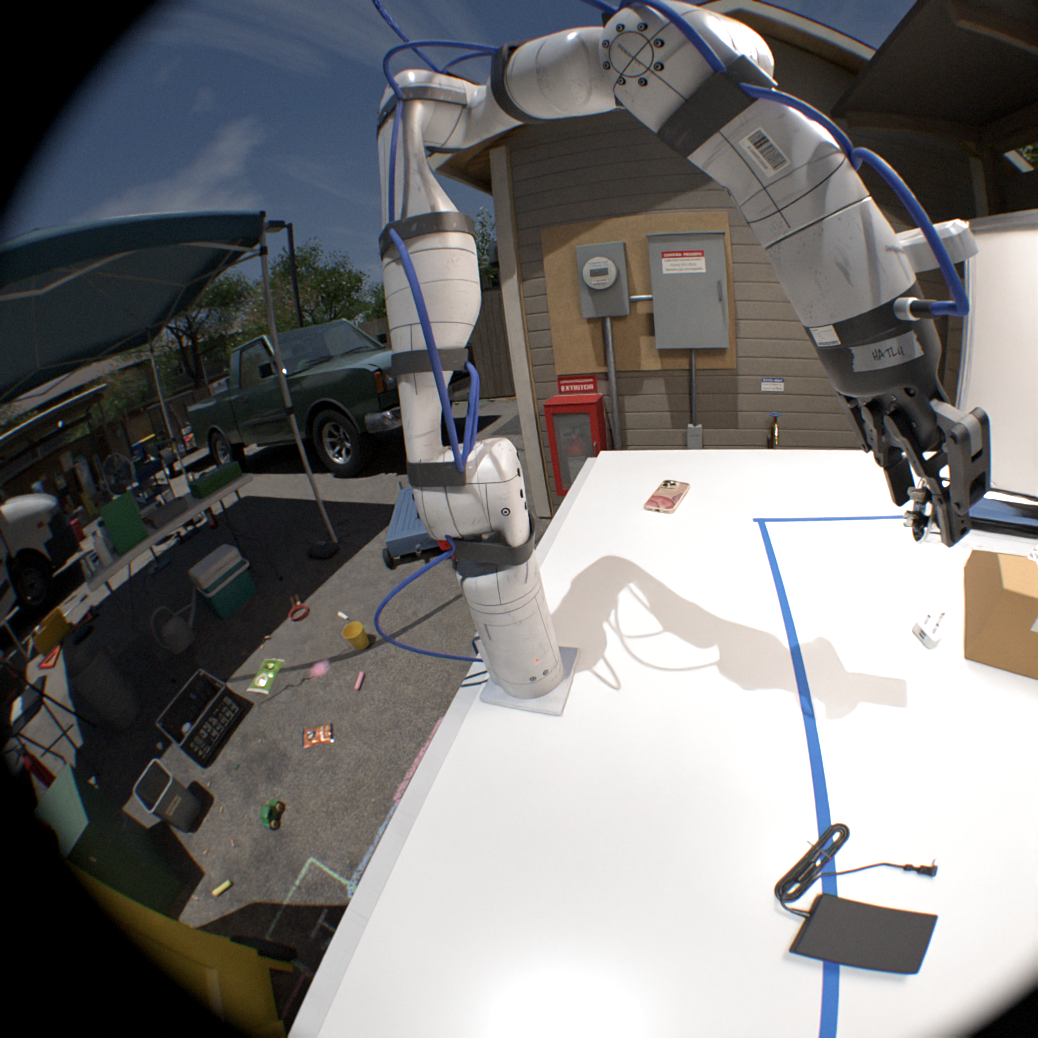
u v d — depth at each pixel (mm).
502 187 1694
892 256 136
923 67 522
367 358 3328
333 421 3357
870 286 144
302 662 1400
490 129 260
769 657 492
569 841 288
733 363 1908
